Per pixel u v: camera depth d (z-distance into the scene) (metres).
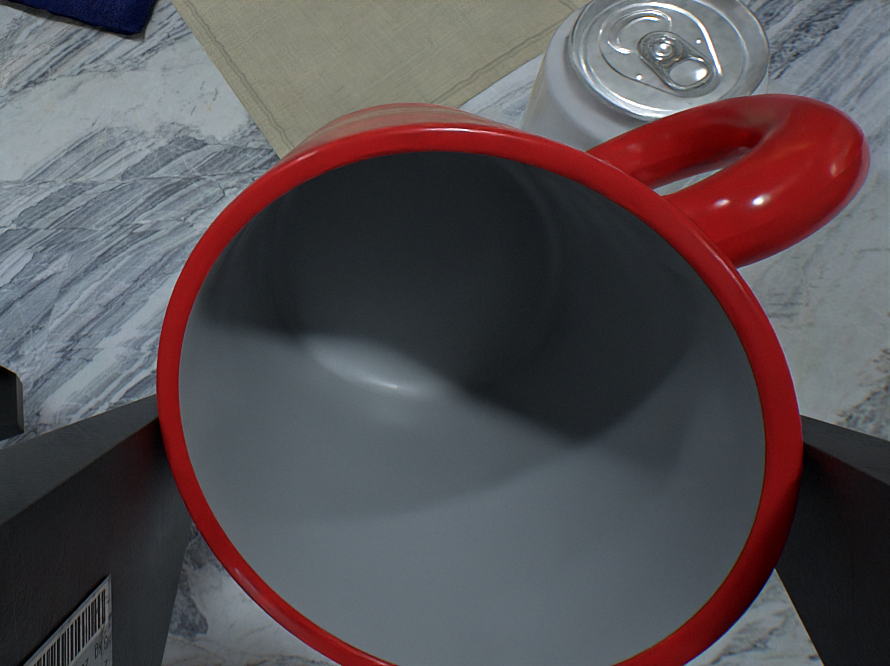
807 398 0.306
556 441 0.134
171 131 0.464
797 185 0.089
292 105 0.442
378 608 0.106
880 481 0.068
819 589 0.081
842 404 0.302
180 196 0.443
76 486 0.080
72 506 0.078
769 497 0.081
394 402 0.175
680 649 0.085
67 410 0.410
